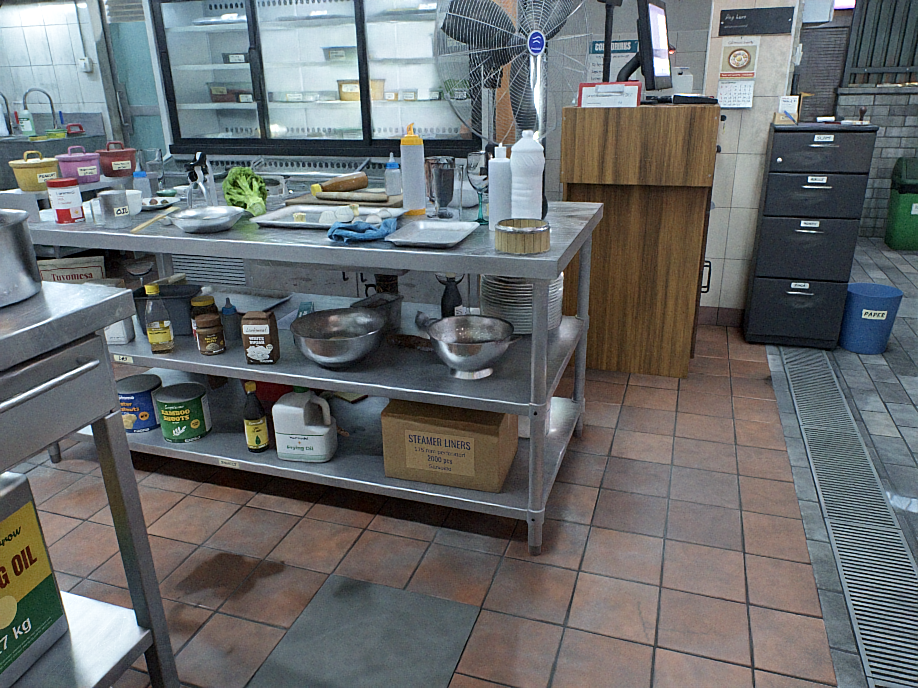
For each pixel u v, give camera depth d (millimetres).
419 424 1897
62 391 1051
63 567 1864
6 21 4834
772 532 1945
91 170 2276
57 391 1042
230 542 1953
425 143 3607
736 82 3143
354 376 1904
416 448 1927
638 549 1887
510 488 1927
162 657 1351
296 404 2030
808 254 3063
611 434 2498
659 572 1798
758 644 1564
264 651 1574
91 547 1943
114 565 1867
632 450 2387
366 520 2036
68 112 4932
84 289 1127
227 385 2623
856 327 3137
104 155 2385
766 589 1730
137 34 4679
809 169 2947
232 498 2159
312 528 2005
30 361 1007
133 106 4874
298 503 2126
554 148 5451
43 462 2393
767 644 1564
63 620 1299
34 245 4867
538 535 1841
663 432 2505
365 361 2004
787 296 3151
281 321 2355
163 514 2090
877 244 5165
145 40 4676
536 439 1736
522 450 2123
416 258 1641
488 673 1503
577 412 2360
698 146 2496
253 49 3690
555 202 2246
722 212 3360
